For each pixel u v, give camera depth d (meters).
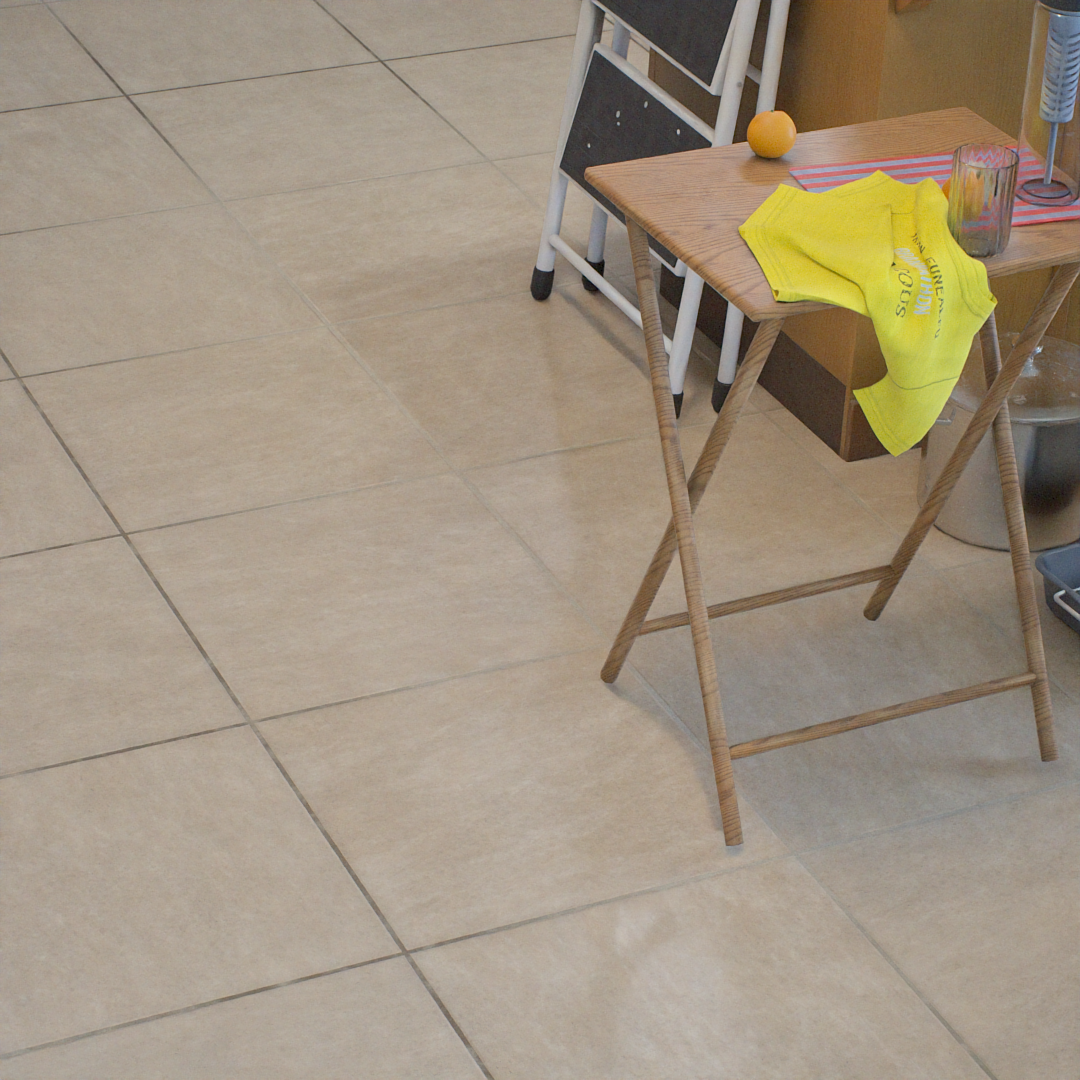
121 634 3.633
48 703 3.500
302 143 4.919
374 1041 3.008
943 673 3.627
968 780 3.437
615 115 4.201
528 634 3.667
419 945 3.142
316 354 4.280
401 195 4.758
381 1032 3.021
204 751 3.429
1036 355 3.872
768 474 4.031
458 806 3.356
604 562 3.819
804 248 3.035
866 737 3.504
